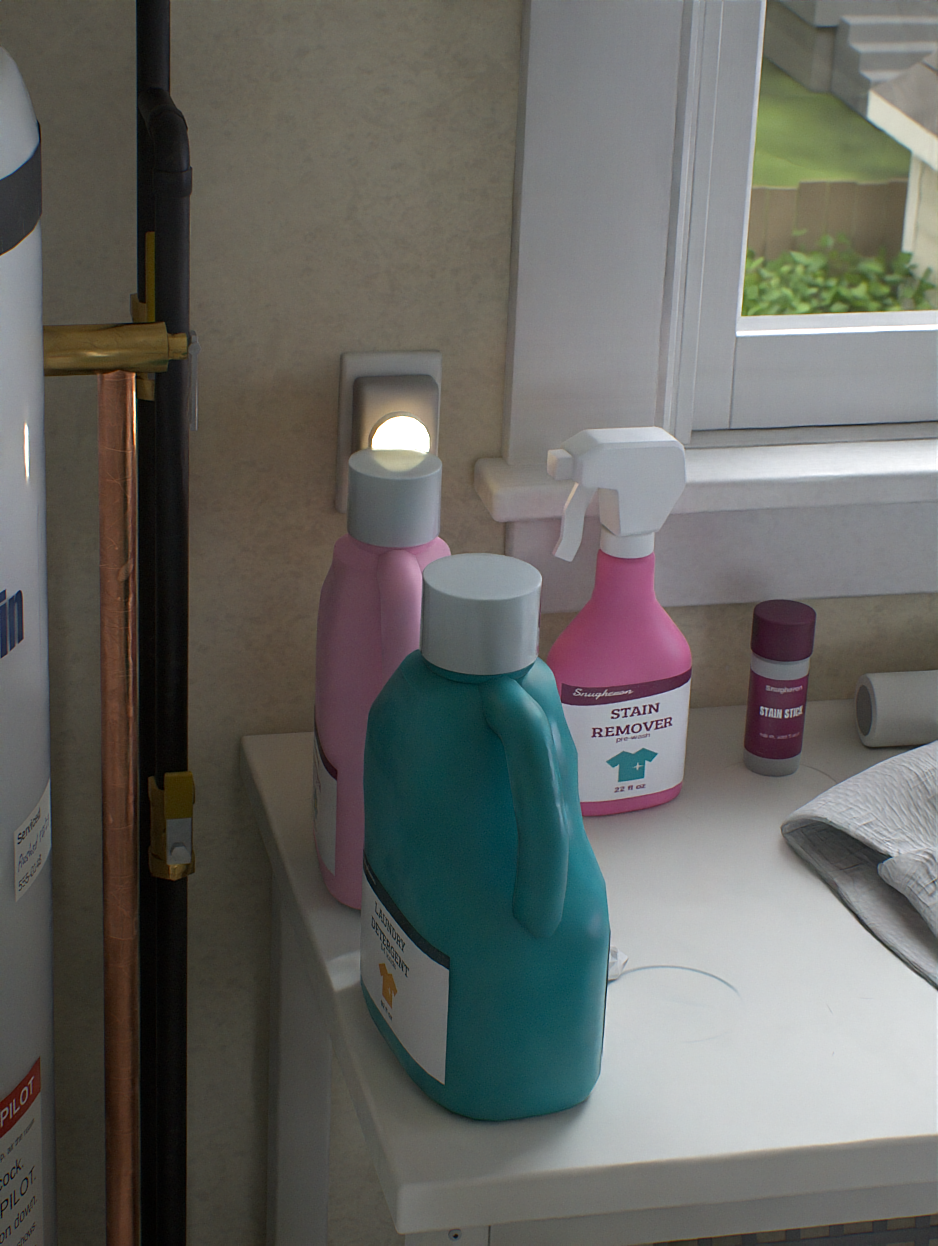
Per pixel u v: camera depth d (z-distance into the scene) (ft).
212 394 6.557
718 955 6.062
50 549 6.617
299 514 6.717
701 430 6.971
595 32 6.354
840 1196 5.622
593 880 5.440
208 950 7.114
